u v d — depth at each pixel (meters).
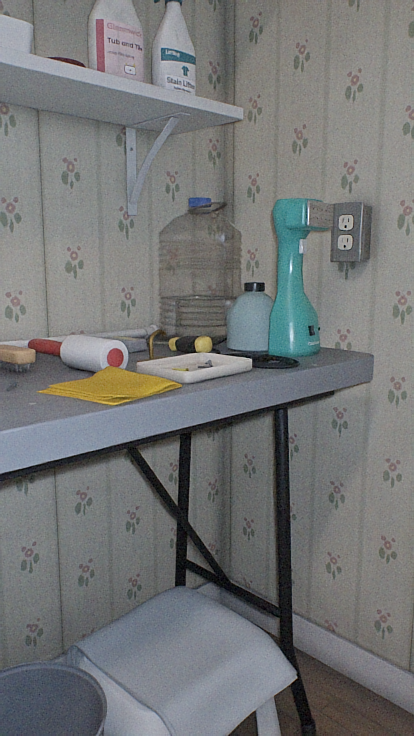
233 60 1.392
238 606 1.596
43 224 1.148
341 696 1.302
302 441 1.385
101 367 0.864
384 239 1.175
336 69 1.204
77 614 1.325
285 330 1.050
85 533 1.311
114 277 1.275
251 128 1.379
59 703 1.002
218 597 1.630
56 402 0.714
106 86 0.966
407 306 1.158
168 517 1.478
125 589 1.412
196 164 1.391
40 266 1.155
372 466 1.259
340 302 1.265
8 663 1.221
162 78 1.153
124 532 1.387
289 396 0.911
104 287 1.261
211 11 1.362
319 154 1.257
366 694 1.309
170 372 0.829
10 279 1.117
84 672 0.978
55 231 1.167
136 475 1.389
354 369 1.027
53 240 1.166
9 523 1.181
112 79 0.972
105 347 0.863
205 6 1.349
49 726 1.009
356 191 1.206
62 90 0.984
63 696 0.999
